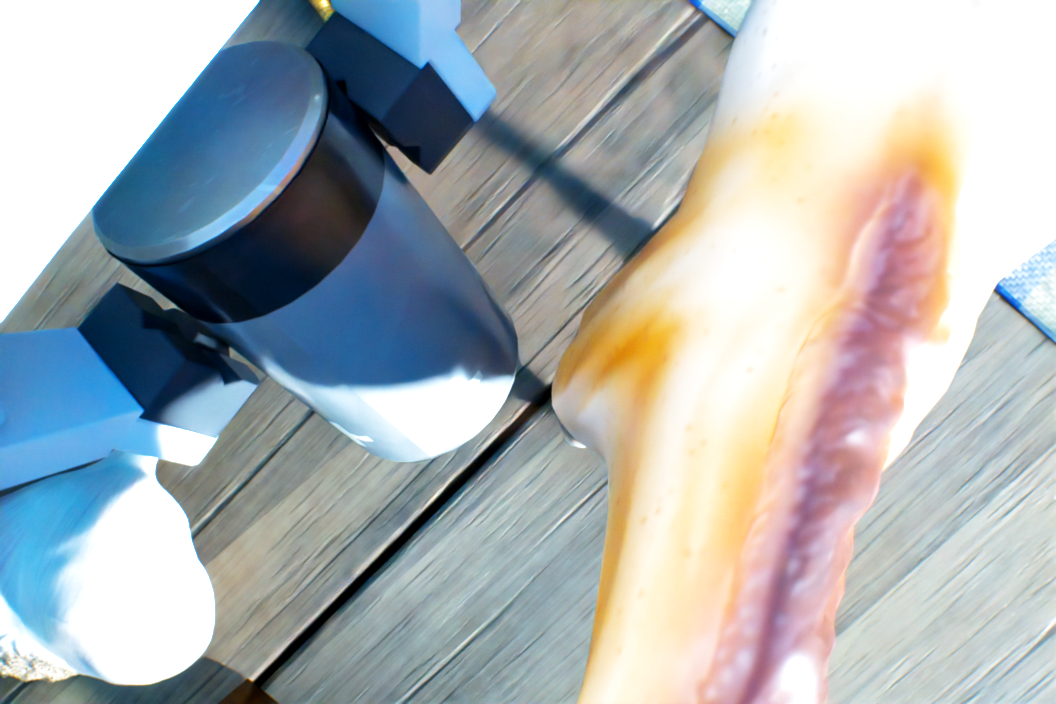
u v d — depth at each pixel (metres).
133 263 0.099
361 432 0.132
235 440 0.234
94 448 0.105
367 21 0.109
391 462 0.228
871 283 0.082
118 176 0.105
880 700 0.212
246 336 0.109
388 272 0.110
